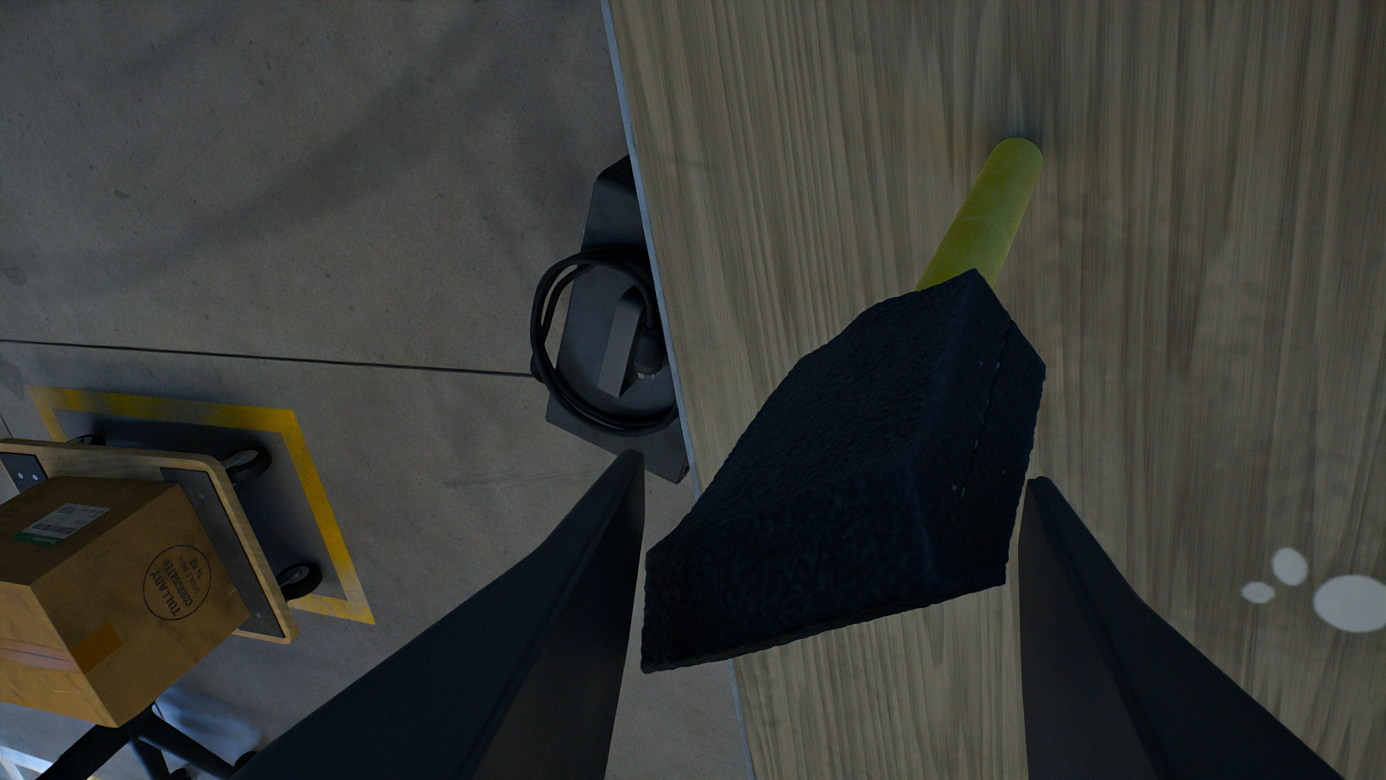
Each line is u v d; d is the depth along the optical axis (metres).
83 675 1.579
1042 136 0.264
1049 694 0.121
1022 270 0.283
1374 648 0.295
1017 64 0.258
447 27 1.258
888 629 0.366
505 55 1.244
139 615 1.656
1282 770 0.088
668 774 1.812
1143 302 0.274
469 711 0.094
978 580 0.116
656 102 0.303
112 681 1.616
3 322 1.966
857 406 0.142
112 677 1.616
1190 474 0.292
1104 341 0.283
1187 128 0.249
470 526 1.701
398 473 1.709
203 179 1.557
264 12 1.358
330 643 2.052
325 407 1.702
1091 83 0.253
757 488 0.141
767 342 0.327
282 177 1.490
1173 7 0.238
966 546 0.118
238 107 1.458
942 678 0.367
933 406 0.129
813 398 0.157
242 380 1.756
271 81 1.411
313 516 1.865
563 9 1.184
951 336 0.144
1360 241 0.246
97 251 1.745
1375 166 0.238
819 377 0.162
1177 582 0.310
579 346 1.022
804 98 0.284
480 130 1.311
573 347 1.026
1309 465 0.277
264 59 1.397
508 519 1.654
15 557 1.604
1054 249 0.277
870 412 0.137
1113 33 0.246
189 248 1.646
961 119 0.270
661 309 0.340
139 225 1.668
